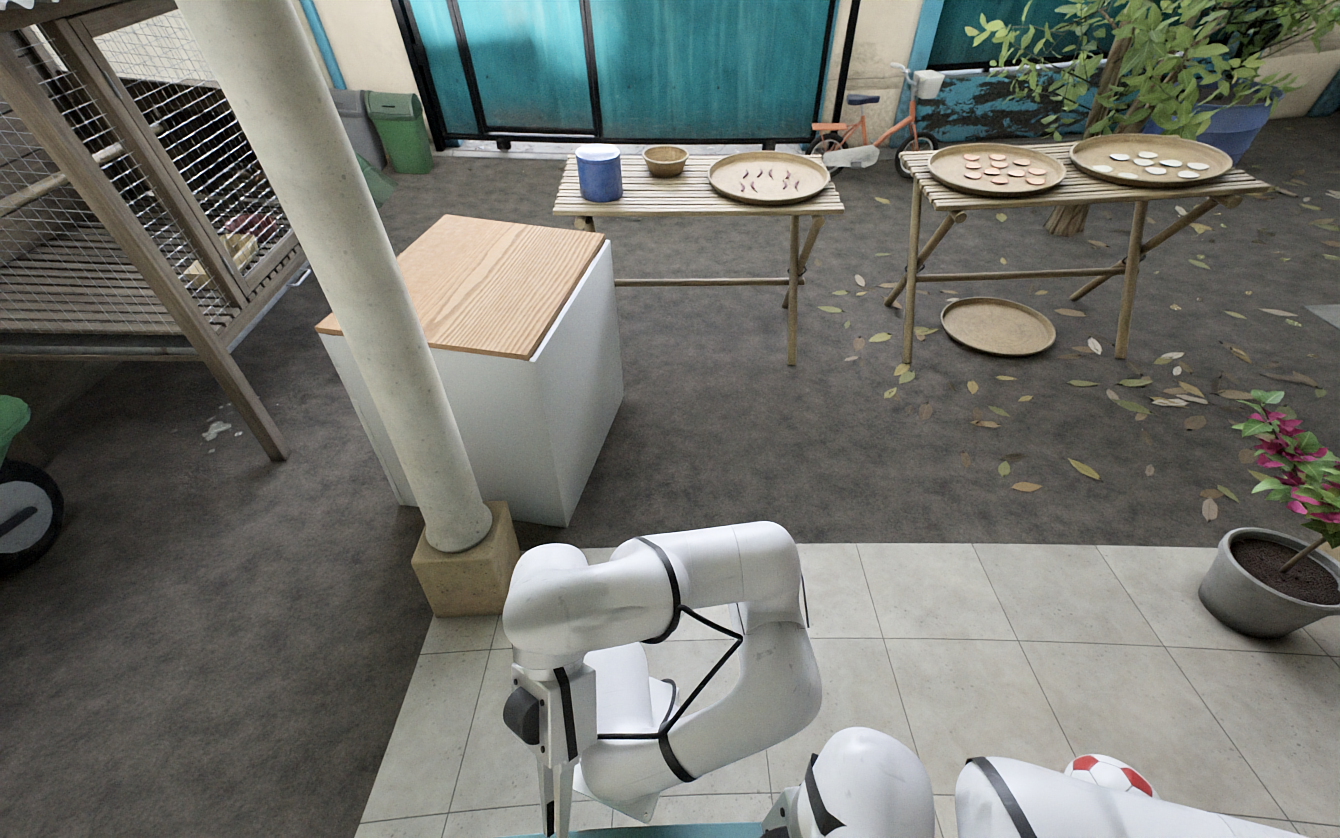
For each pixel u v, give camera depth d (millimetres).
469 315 1943
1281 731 1883
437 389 1564
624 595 583
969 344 3129
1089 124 3642
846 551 2245
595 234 2356
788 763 1749
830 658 1958
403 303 1397
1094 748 1814
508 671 1925
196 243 2198
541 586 584
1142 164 2754
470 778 1727
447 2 4397
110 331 2229
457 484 1738
